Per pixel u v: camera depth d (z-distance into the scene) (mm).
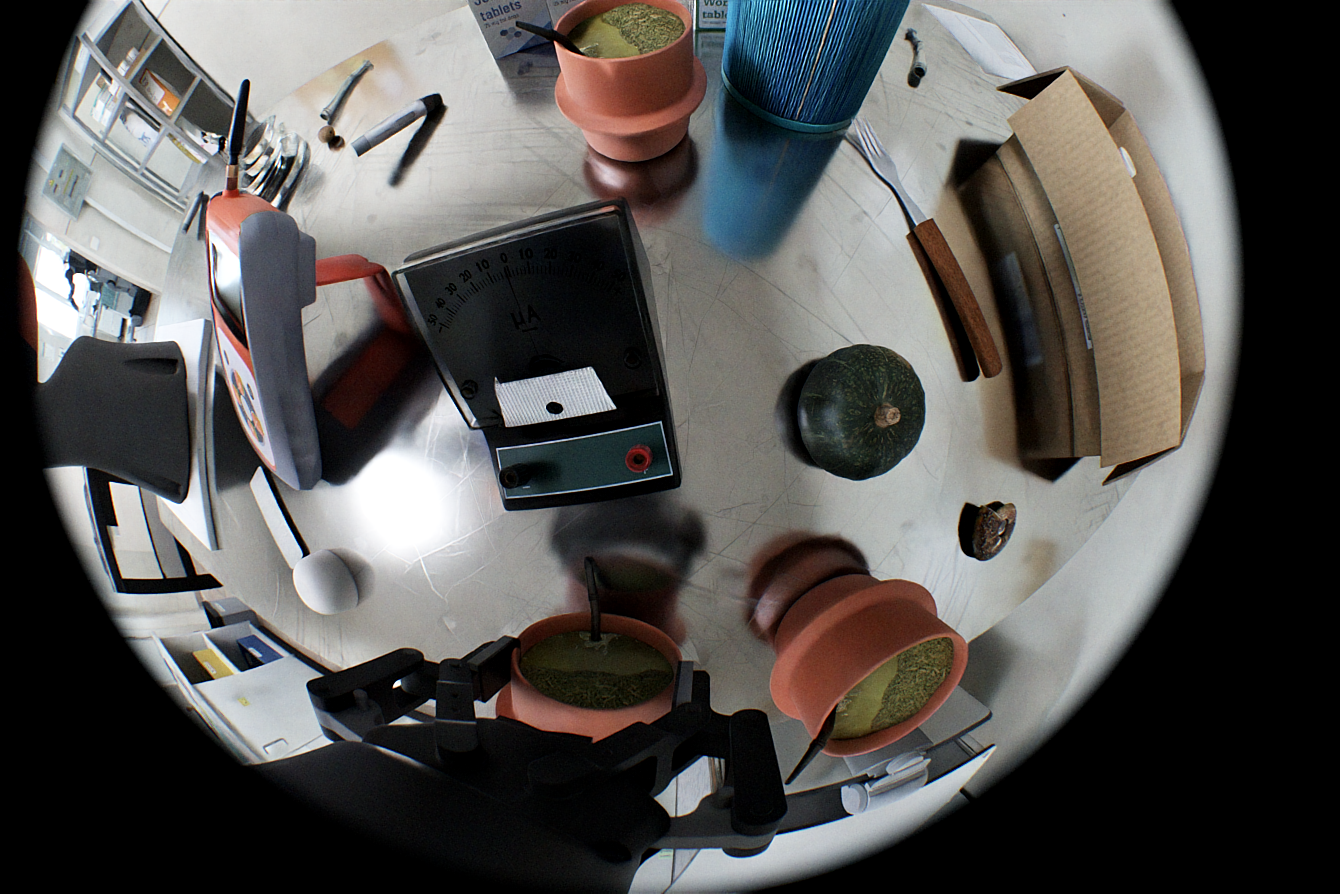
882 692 72
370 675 57
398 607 171
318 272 206
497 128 282
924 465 173
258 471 204
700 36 297
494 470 183
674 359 212
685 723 62
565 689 98
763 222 233
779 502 180
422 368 225
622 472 177
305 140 330
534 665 114
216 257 143
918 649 77
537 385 158
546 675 106
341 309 246
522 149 271
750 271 223
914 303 205
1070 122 124
